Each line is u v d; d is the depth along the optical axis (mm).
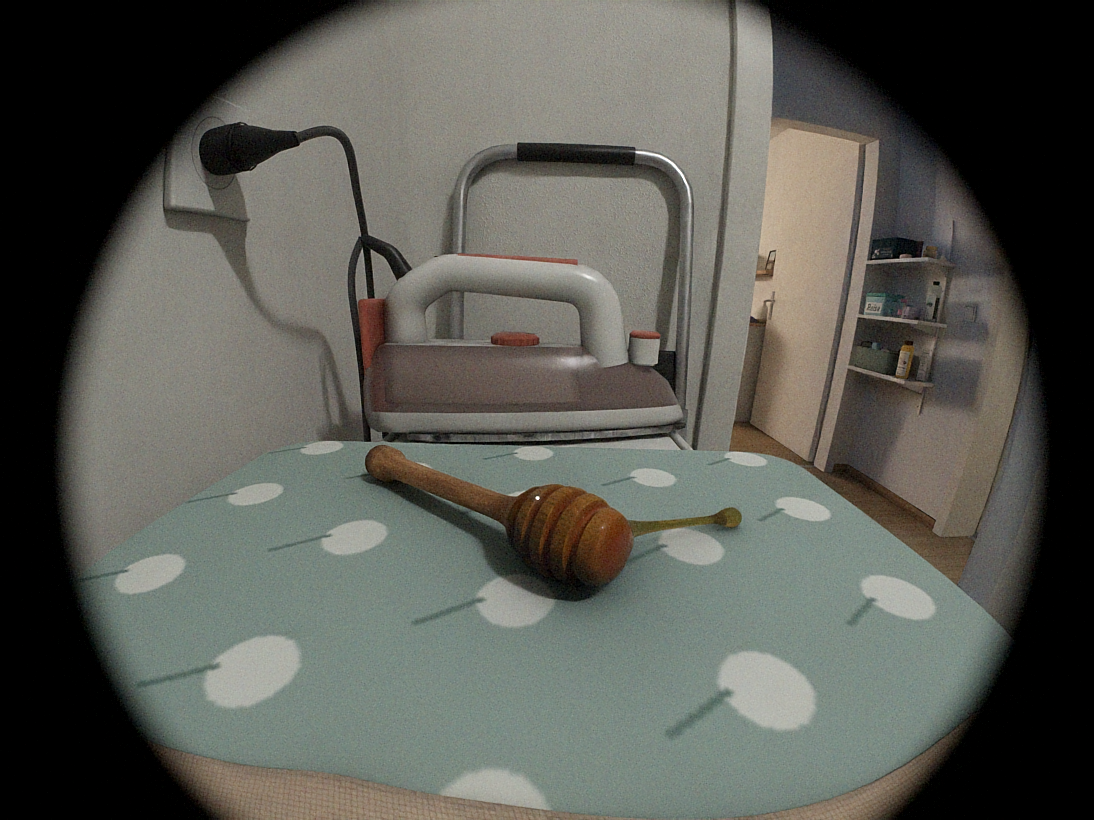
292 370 377
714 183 651
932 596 147
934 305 1863
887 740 93
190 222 240
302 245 377
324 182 403
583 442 380
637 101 610
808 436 2860
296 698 104
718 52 579
